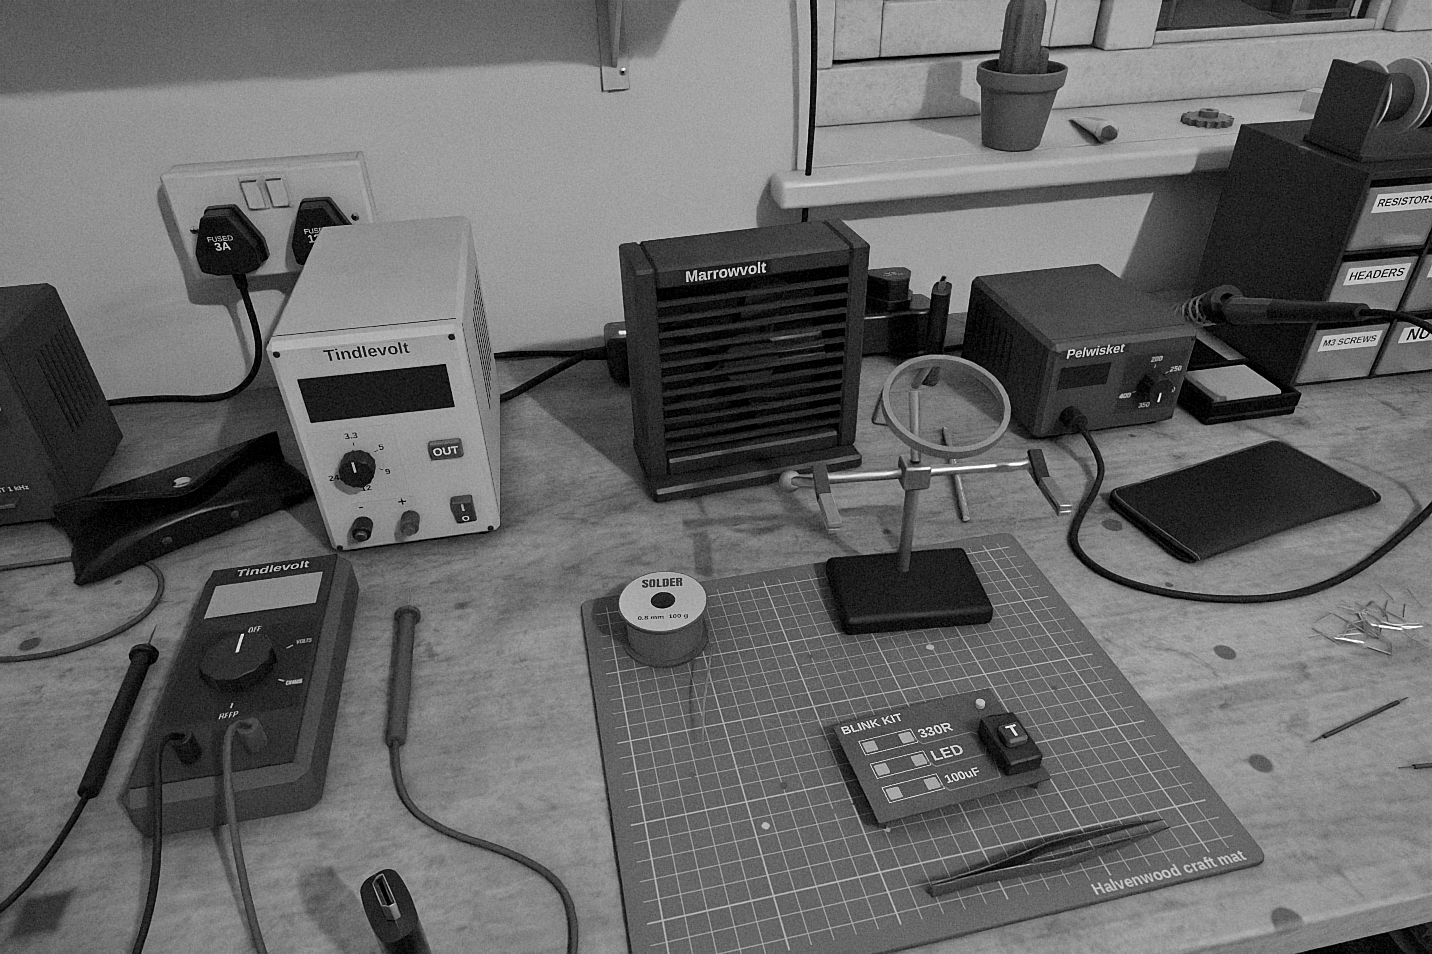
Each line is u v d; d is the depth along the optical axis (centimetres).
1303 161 73.4
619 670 52.2
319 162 71.2
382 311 55.7
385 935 31.3
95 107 68.8
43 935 40.4
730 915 40.1
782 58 76.6
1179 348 68.7
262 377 82.9
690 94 76.7
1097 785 45.2
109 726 48.7
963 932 39.3
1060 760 46.5
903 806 43.4
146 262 75.5
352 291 58.2
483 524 62.0
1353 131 70.0
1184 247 94.7
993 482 67.2
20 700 51.7
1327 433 71.7
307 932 40.2
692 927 39.7
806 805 44.6
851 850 42.6
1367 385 77.8
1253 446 69.1
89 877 42.6
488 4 70.2
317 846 43.7
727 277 59.2
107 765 47.2
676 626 51.0
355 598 56.8
